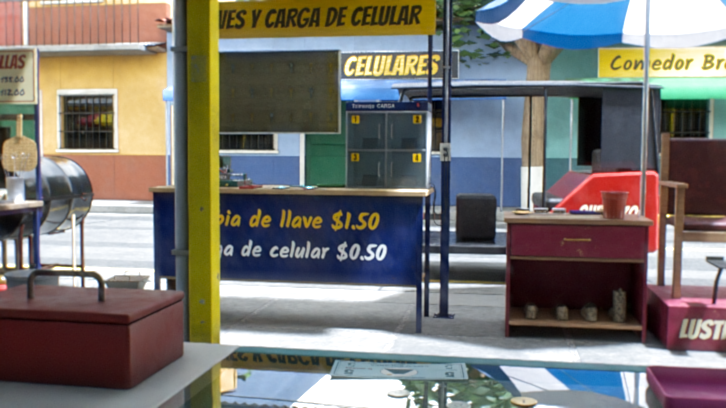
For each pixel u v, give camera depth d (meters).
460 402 0.798
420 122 5.012
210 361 0.951
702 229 4.621
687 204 5.050
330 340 4.673
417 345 4.565
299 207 4.952
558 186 7.397
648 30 5.046
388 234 4.864
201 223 3.855
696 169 5.027
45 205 5.288
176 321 0.950
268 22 5.432
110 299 0.908
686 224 4.634
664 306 4.555
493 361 0.960
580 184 6.522
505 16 4.749
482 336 4.799
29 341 0.847
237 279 5.070
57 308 0.853
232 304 5.754
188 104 3.828
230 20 5.478
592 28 6.001
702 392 0.830
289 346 4.521
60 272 0.903
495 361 0.960
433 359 0.968
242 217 5.021
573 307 5.154
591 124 7.657
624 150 6.468
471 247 6.641
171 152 6.046
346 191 4.872
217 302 3.950
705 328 4.431
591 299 5.131
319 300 5.934
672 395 0.819
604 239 4.630
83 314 0.834
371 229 4.881
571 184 6.892
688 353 4.405
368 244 4.890
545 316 4.913
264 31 5.441
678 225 4.621
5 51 4.818
